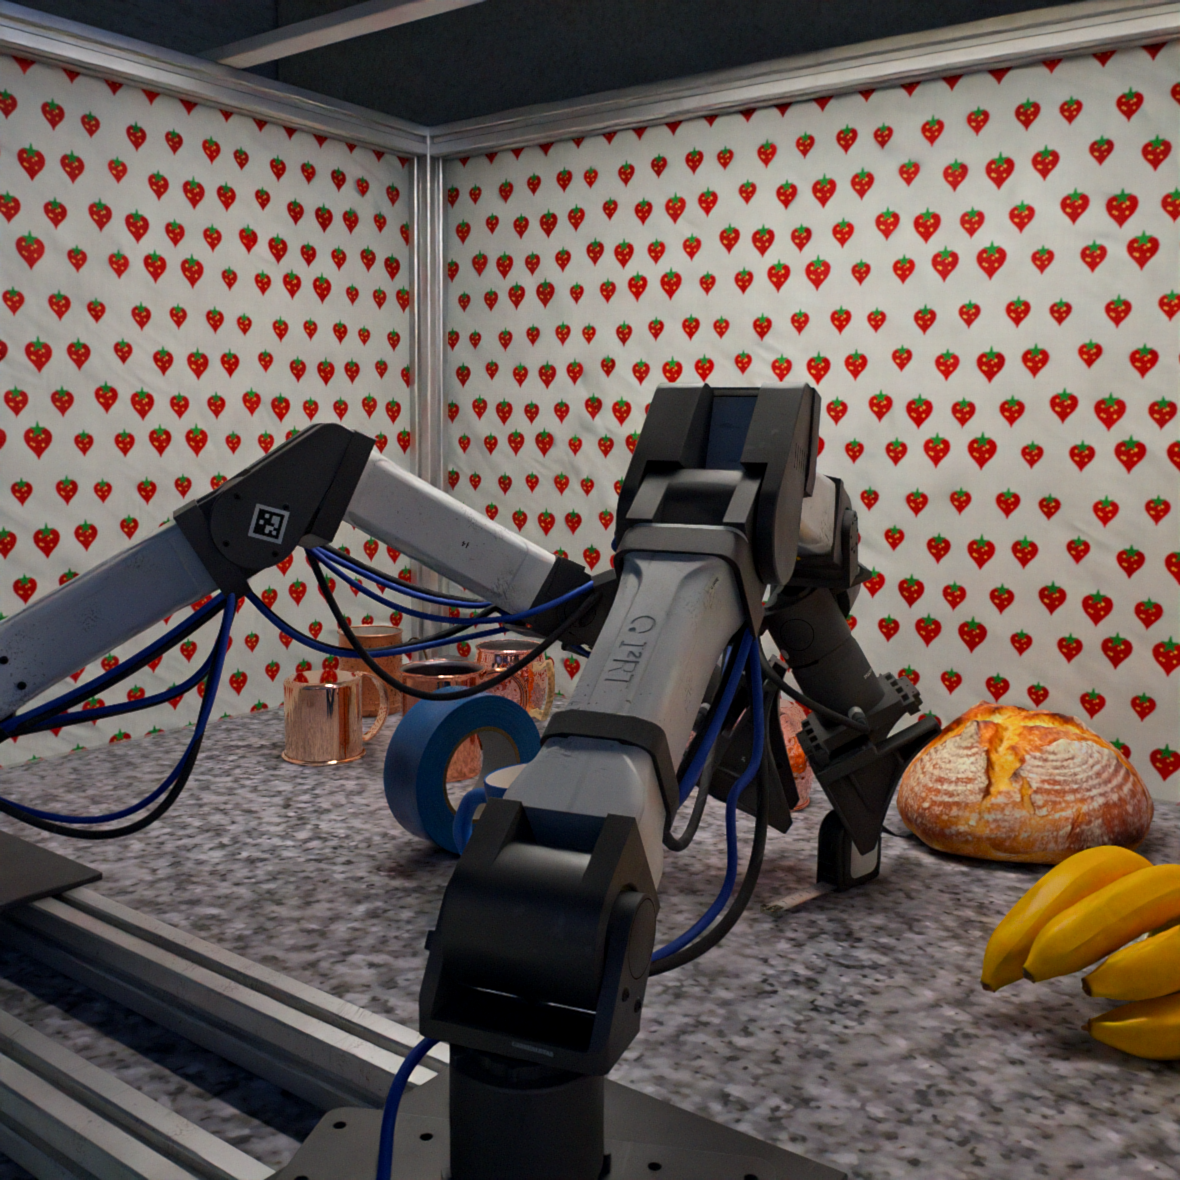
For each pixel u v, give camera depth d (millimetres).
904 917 887
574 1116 449
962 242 1235
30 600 1250
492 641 1487
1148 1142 600
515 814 490
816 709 853
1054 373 1194
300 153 1486
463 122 1569
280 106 1407
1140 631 1169
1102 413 1170
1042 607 1224
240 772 1244
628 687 539
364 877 955
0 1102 572
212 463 1421
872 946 836
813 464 695
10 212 1196
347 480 838
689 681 567
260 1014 647
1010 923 737
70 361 1263
